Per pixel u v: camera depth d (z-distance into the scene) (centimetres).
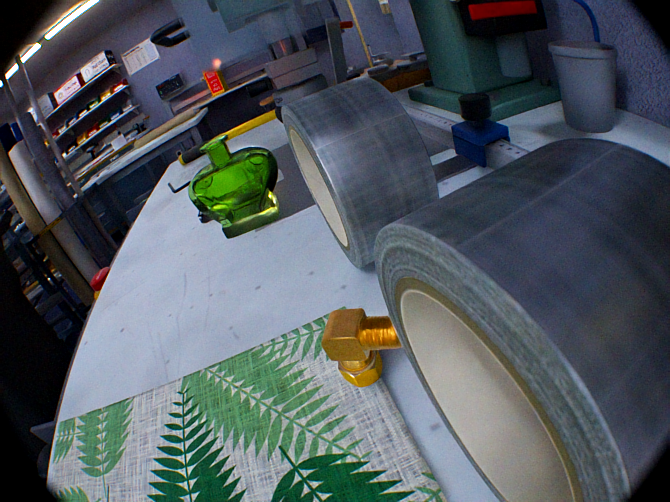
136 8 248.5
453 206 5.6
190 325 22.7
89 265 148.4
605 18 23.5
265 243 28.4
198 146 65.7
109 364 21.9
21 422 72.0
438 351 10.9
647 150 20.9
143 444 14.9
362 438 12.7
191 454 13.9
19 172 107.9
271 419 14.8
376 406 13.8
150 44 283.6
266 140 57.4
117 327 25.8
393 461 11.5
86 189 151.1
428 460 11.2
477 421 10.2
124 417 16.8
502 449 9.2
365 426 13.2
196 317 23.3
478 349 11.1
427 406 13.1
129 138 305.5
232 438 14.3
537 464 7.9
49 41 172.2
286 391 15.9
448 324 10.7
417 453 11.4
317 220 28.5
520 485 7.5
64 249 137.3
